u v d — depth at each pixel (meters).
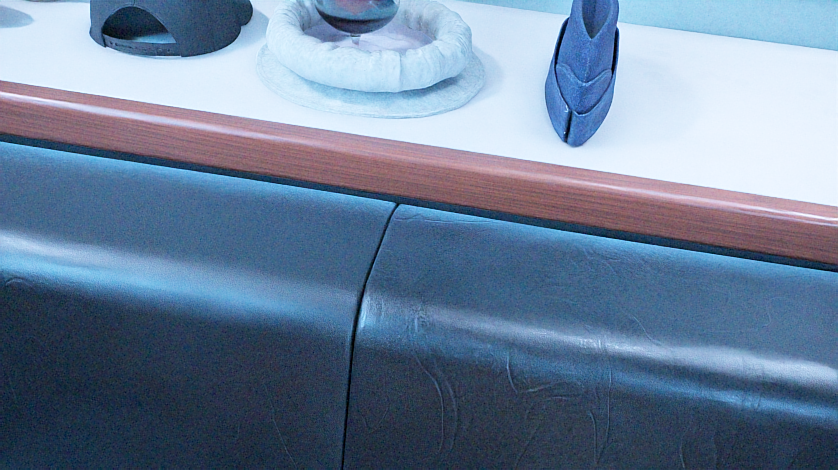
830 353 0.769
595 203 0.893
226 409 0.837
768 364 0.757
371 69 0.951
